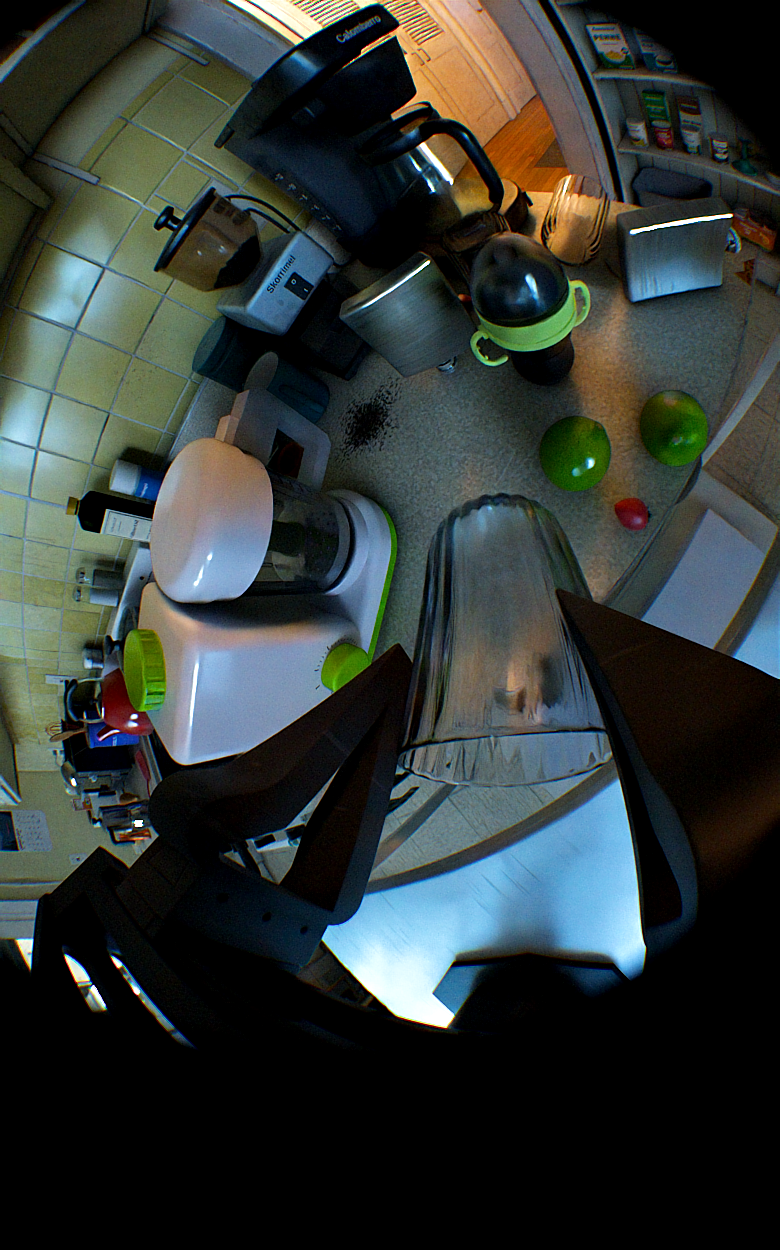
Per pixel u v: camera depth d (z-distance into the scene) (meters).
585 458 0.166
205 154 0.286
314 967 0.599
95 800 0.903
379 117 0.164
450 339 0.267
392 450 0.343
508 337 0.180
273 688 0.204
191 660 0.163
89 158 0.205
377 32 0.075
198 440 0.209
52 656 0.680
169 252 0.235
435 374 0.324
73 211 0.249
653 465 0.166
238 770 0.052
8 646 0.573
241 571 0.191
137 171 0.258
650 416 0.141
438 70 0.849
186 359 0.494
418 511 0.305
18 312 0.289
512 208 0.240
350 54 0.094
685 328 0.144
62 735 0.550
